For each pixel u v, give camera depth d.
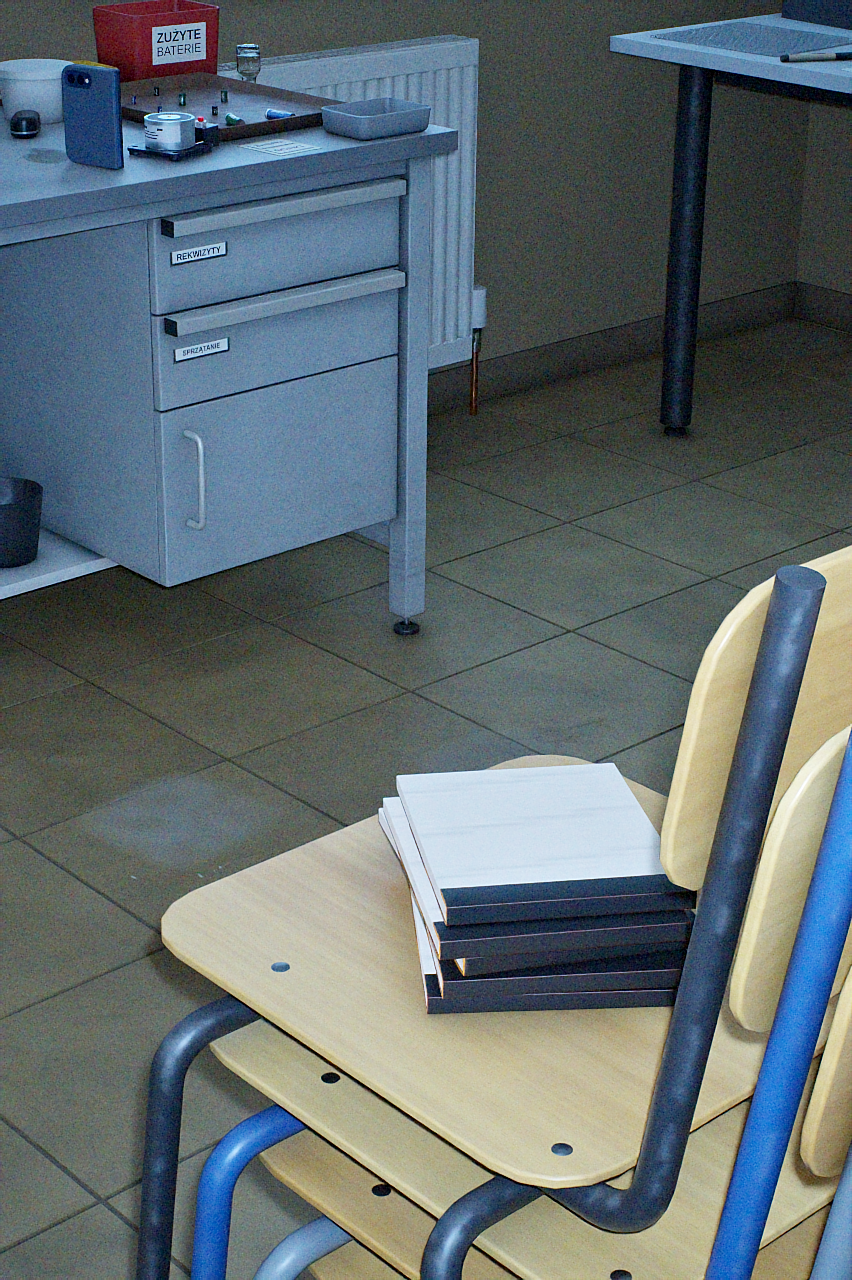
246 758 2.986
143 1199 1.396
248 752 3.007
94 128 2.798
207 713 3.111
